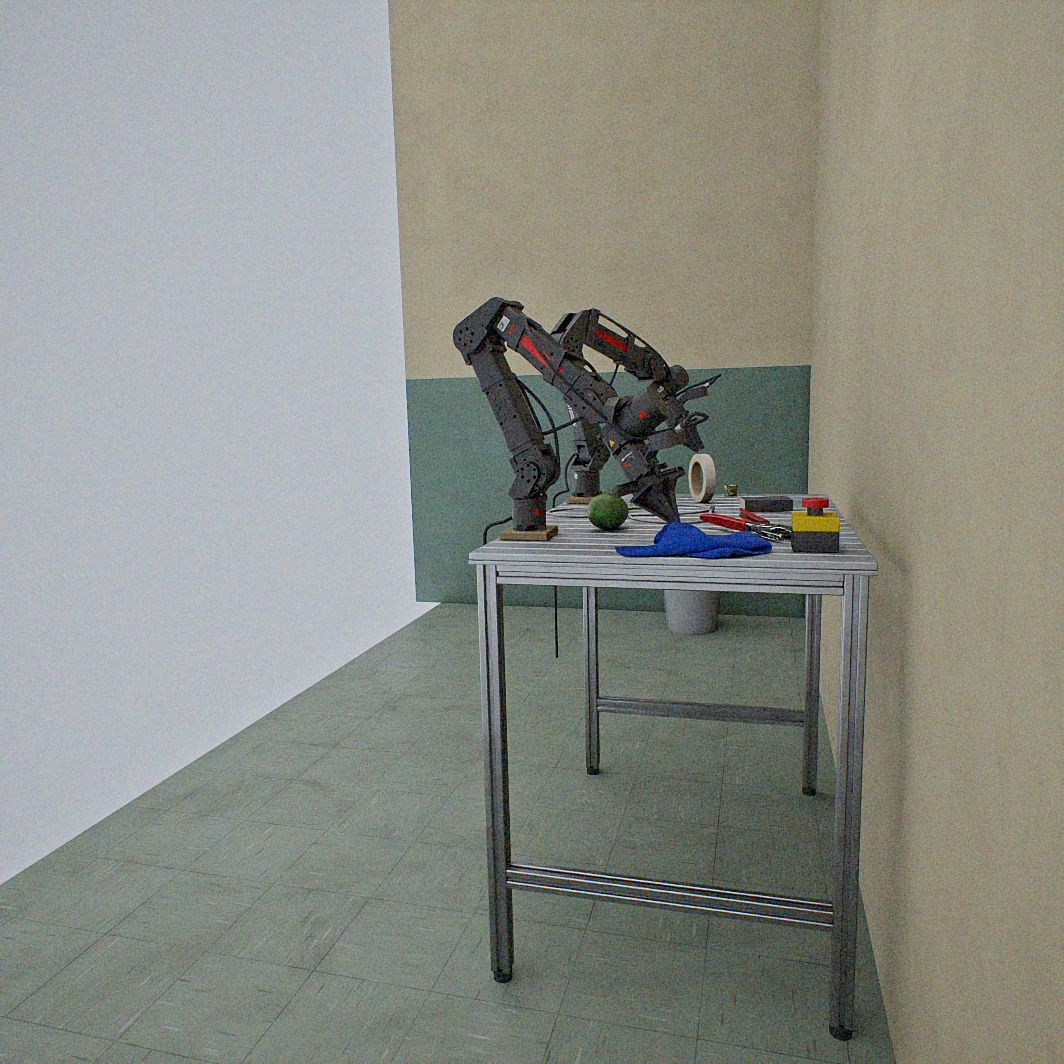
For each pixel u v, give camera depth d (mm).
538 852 1870
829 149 2789
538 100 3774
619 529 1552
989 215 811
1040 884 639
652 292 3766
